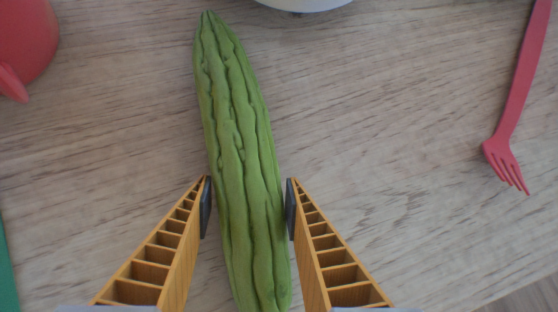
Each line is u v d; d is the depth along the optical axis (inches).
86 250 7.54
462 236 9.17
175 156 8.46
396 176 9.34
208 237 8.06
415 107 10.08
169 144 8.52
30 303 7.09
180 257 4.87
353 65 10.12
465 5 11.58
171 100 8.85
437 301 8.56
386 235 8.82
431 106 10.18
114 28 9.14
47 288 7.21
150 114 8.65
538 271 9.27
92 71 8.71
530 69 10.90
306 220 6.19
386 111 9.87
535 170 10.18
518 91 10.57
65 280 7.31
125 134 8.40
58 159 7.97
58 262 7.38
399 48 10.59
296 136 9.17
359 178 9.14
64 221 7.63
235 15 9.91
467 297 8.72
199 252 7.93
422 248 8.89
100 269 7.48
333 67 9.98
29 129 8.05
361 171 9.20
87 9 9.16
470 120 10.28
